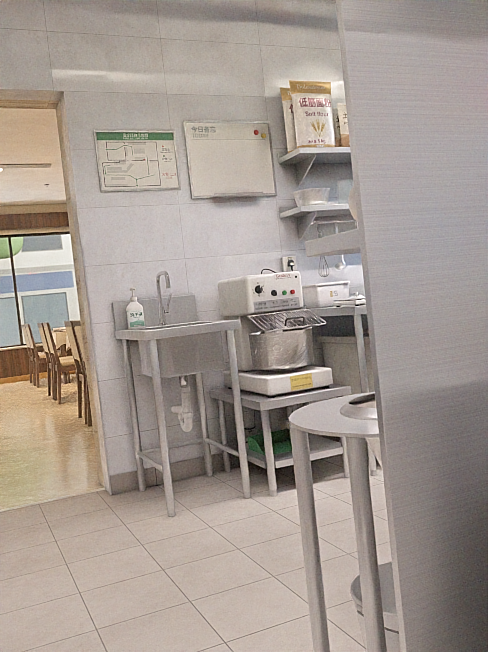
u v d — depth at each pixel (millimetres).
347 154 3761
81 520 3038
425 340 1034
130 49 3472
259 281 3271
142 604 2104
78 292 3603
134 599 2147
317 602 1410
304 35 3897
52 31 3311
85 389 5716
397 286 1013
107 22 3424
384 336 1003
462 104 1068
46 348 7847
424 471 1031
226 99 3692
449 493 1051
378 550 2331
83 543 2728
